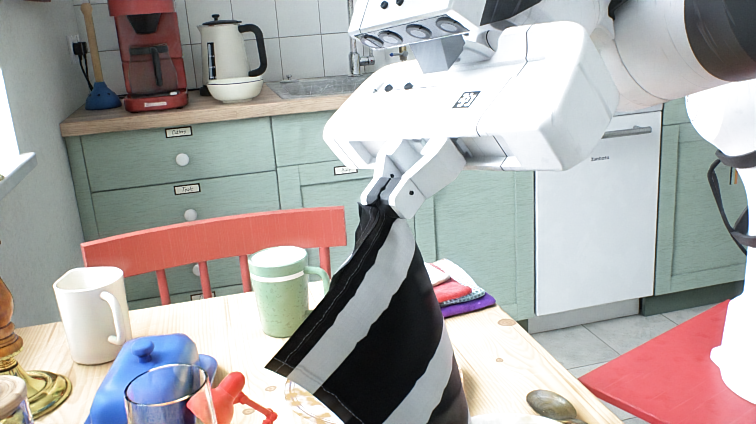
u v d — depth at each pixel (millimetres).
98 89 2040
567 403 699
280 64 2490
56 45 1913
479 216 2212
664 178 2341
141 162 1903
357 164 485
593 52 362
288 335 894
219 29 2131
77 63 2209
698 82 468
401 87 466
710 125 709
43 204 1530
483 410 710
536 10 422
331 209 1082
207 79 2172
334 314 405
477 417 590
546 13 420
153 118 1853
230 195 1987
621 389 818
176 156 1922
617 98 378
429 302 418
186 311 998
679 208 2396
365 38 427
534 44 386
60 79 1904
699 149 2356
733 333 815
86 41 2313
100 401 668
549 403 709
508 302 2320
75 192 1880
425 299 416
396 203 388
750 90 677
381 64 2582
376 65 2578
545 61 375
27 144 1464
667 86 482
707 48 434
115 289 851
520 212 2236
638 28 468
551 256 2301
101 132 1829
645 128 2201
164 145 1907
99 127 1825
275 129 1972
